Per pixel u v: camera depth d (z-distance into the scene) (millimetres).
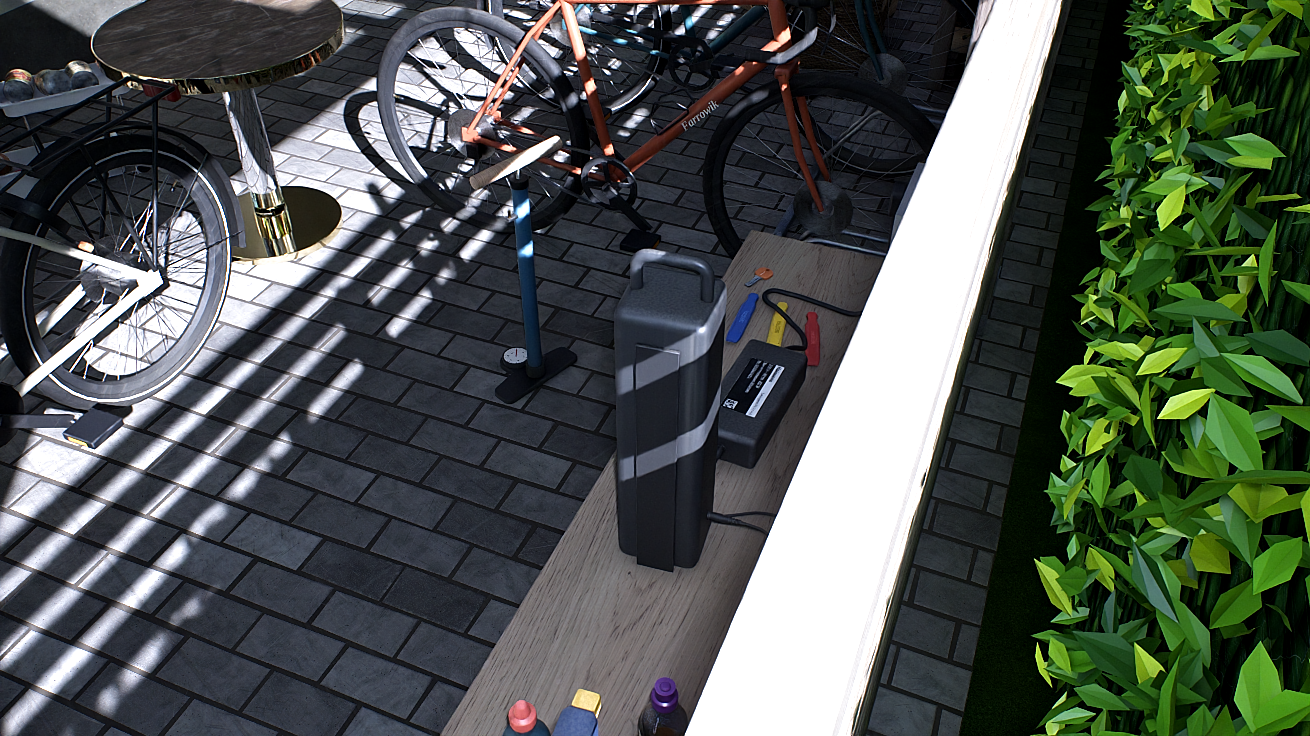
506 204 3372
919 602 2183
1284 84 1446
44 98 3215
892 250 327
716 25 4478
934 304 305
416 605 2170
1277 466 1022
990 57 435
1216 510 1109
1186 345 1495
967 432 2574
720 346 953
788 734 200
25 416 2220
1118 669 1168
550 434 2563
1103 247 2193
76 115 3819
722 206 2864
